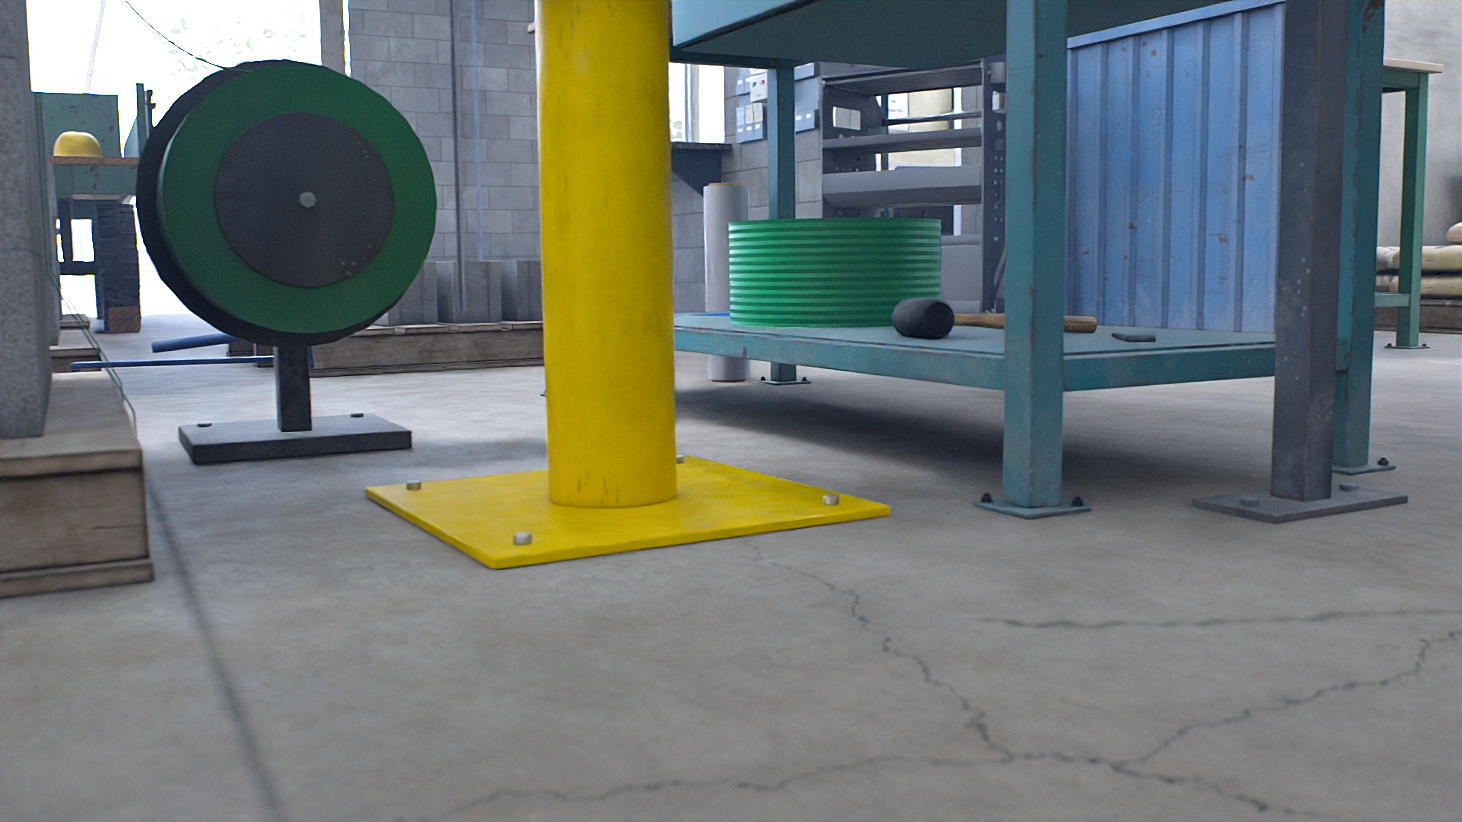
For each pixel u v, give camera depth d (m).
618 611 1.091
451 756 0.768
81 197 8.543
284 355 2.084
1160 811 0.677
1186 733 0.790
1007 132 1.482
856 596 1.130
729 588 1.164
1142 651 0.958
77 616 1.089
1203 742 0.774
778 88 3.075
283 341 2.036
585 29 1.434
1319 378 1.478
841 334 2.002
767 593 1.145
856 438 2.157
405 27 10.398
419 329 3.666
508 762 0.758
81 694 0.885
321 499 1.641
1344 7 1.442
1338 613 1.051
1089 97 4.453
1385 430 2.172
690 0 2.189
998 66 4.247
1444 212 6.041
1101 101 4.385
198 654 0.978
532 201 11.041
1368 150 1.717
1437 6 5.882
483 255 10.882
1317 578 1.169
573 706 0.855
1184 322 4.138
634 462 1.495
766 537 1.381
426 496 1.585
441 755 0.770
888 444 2.081
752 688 0.887
